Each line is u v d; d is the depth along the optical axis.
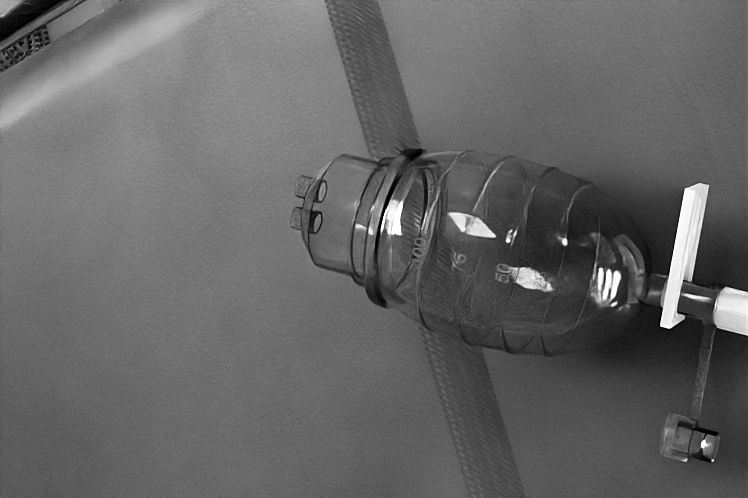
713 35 0.350
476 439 0.380
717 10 0.349
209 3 0.437
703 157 0.350
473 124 0.385
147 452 0.445
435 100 0.392
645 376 0.357
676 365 0.353
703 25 0.351
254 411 0.423
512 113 0.379
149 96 0.448
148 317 0.446
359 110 0.405
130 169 0.451
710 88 0.350
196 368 0.435
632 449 0.359
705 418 0.349
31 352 0.473
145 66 0.449
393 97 0.398
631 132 0.361
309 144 0.414
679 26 0.354
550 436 0.371
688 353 0.352
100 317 0.457
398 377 0.396
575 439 0.367
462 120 0.387
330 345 0.409
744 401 0.344
